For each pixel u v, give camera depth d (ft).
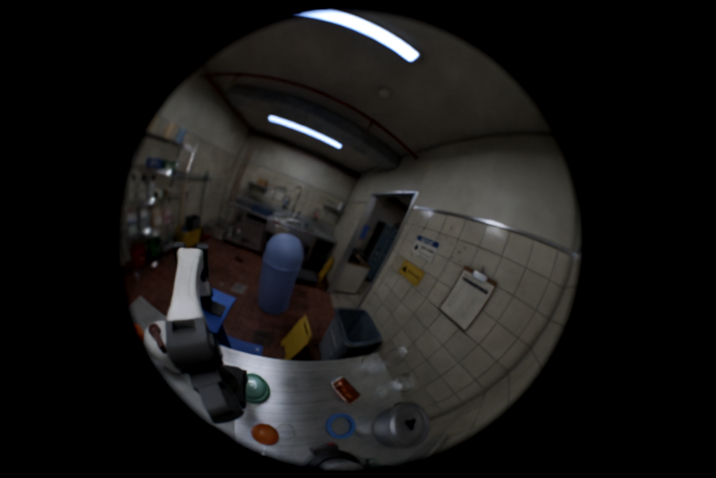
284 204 8.355
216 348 0.229
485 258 1.442
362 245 12.011
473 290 1.442
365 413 0.594
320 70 1.417
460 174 2.212
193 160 2.375
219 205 6.377
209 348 0.190
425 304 2.252
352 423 0.423
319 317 5.218
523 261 0.762
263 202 7.898
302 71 1.418
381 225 11.073
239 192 6.973
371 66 1.126
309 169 8.358
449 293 1.845
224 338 1.167
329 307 6.227
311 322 4.712
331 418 0.456
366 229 7.694
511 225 1.053
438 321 1.820
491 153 1.350
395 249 3.738
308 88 1.963
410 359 1.840
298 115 3.268
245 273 5.173
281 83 1.843
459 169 2.243
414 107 2.008
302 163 8.023
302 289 6.634
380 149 4.487
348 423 0.436
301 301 5.692
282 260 3.589
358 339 3.188
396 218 12.339
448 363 1.169
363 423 0.447
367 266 8.189
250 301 3.948
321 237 8.222
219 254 4.926
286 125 4.966
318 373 1.062
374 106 2.576
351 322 3.591
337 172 9.114
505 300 0.880
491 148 1.320
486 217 1.552
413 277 2.813
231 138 4.238
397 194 4.577
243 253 6.485
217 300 1.176
